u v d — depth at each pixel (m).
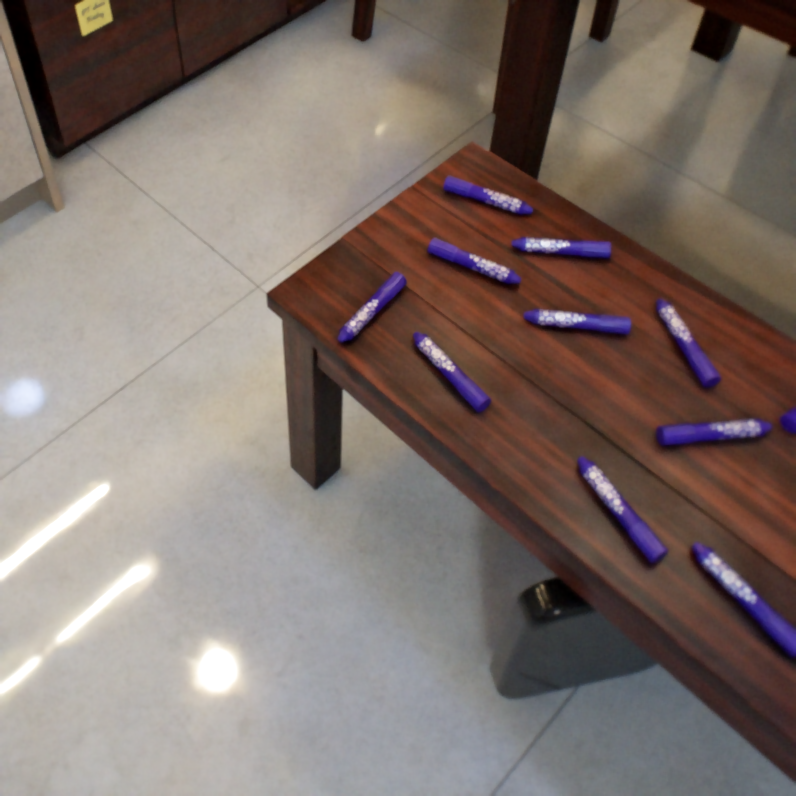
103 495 1.446
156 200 1.875
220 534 1.396
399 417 1.037
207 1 1.958
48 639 1.302
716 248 1.734
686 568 0.891
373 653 1.273
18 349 1.640
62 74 1.787
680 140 1.935
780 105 1.996
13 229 1.836
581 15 2.243
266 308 1.680
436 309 1.111
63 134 1.873
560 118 1.995
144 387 1.576
